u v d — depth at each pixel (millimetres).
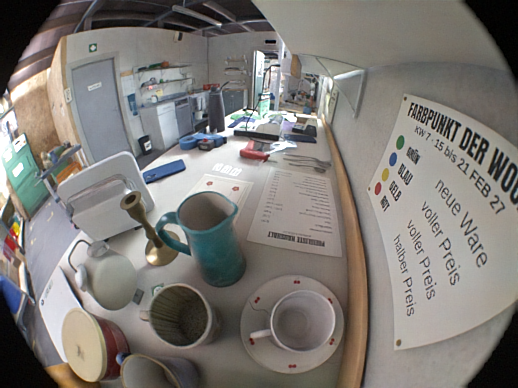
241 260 237
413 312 82
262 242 314
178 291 165
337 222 363
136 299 183
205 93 3141
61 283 111
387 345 94
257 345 161
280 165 550
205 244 165
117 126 1819
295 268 274
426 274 88
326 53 275
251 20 2312
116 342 94
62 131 1129
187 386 70
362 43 139
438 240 86
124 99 1705
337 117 705
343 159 534
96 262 124
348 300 215
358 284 206
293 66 393
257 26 3038
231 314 204
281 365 136
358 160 387
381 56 157
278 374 130
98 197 210
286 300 199
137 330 143
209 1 1223
